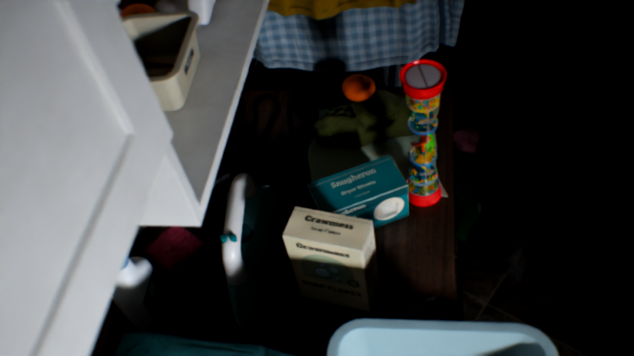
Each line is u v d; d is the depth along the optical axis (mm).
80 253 465
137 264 1053
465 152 2499
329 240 938
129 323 1135
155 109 581
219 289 1149
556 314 1999
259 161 1342
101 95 502
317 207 1119
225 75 904
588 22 2893
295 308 1103
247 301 1085
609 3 2960
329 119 1311
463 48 2915
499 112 2613
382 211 1155
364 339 838
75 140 467
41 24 425
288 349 960
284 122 1418
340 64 1429
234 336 1084
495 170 2416
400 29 1327
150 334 889
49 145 435
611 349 1900
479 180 2397
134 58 540
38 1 422
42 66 427
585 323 1965
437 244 1144
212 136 824
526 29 2935
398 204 1155
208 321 1109
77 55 468
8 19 393
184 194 705
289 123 1413
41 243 428
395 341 833
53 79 439
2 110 388
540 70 2740
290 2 1204
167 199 716
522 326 789
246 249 1101
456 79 2784
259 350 846
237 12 1005
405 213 1185
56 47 442
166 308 1143
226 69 913
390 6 1182
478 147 2506
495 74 2767
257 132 1410
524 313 2018
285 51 1408
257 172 1330
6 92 391
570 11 2965
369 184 1134
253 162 1351
